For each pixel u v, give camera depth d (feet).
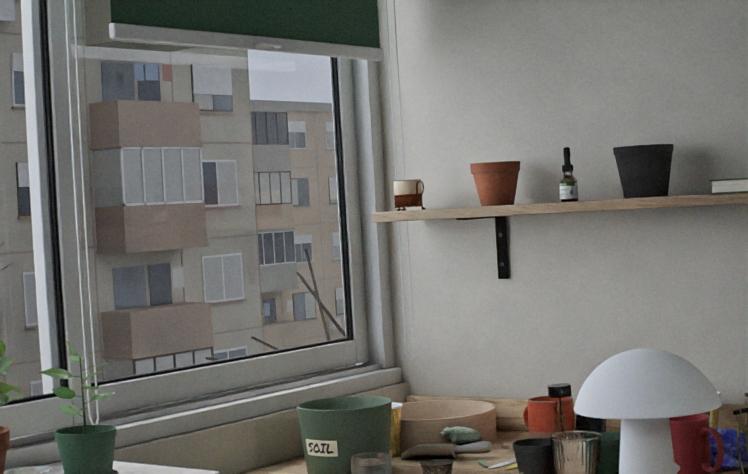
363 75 9.750
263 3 8.504
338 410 7.835
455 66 9.458
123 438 7.624
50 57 7.383
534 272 9.171
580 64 8.903
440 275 9.606
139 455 7.650
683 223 8.536
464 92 9.426
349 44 9.207
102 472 6.418
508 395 9.328
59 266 7.398
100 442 6.390
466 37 9.396
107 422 7.650
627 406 6.571
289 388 8.950
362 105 9.766
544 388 9.164
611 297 8.849
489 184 8.847
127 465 7.033
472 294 9.461
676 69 8.515
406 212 9.055
